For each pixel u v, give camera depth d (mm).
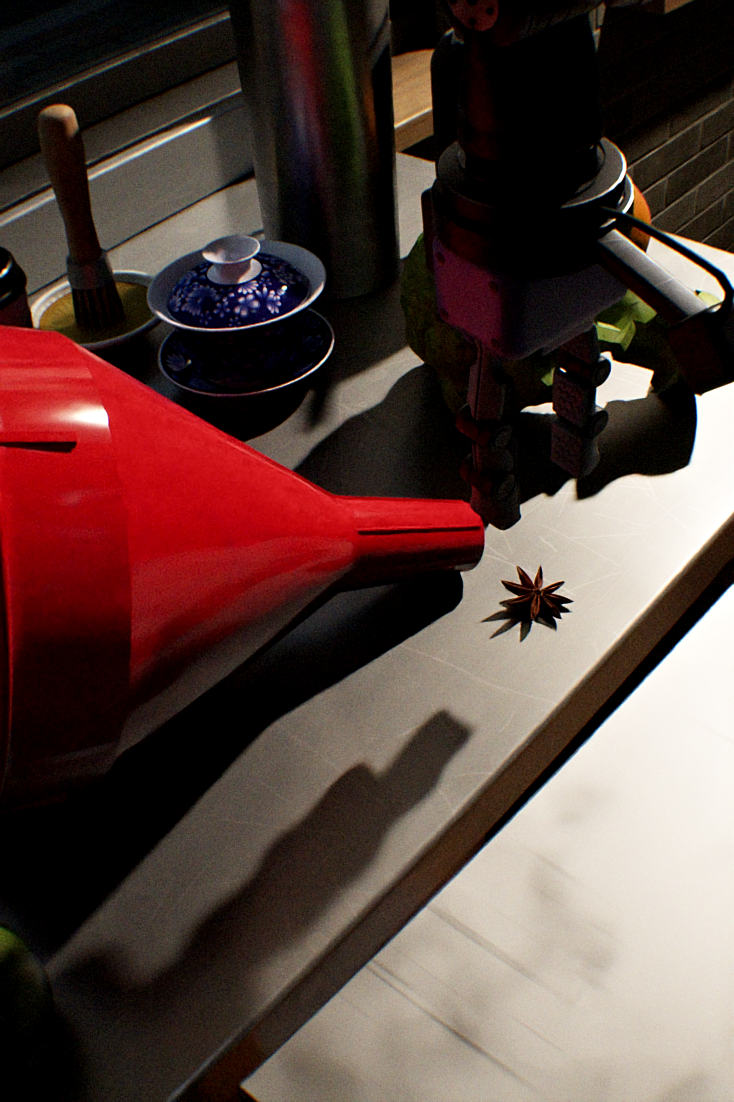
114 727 425
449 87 719
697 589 610
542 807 481
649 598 572
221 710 540
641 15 1497
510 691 537
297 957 447
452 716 529
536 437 667
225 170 915
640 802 479
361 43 675
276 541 485
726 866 453
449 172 414
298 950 450
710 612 552
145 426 440
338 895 466
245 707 540
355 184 731
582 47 386
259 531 476
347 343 748
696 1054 398
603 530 609
